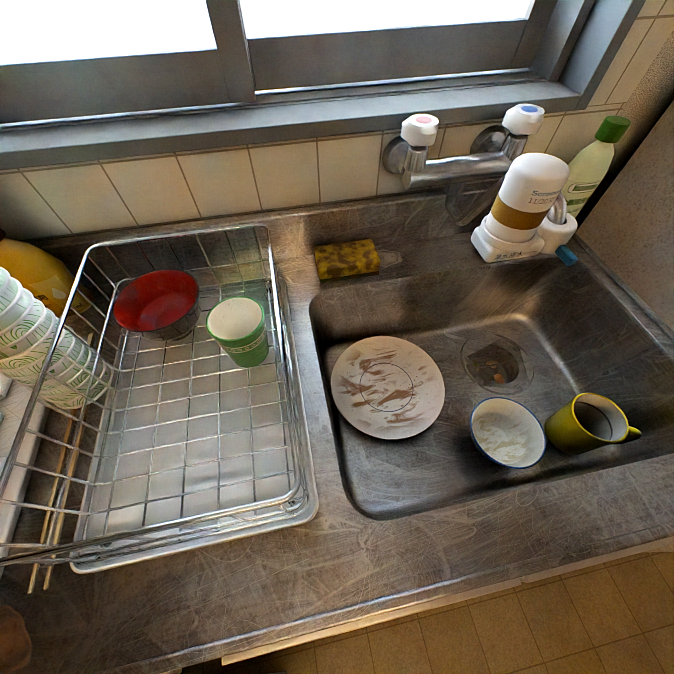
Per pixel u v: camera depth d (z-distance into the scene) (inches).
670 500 14.24
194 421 16.38
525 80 19.83
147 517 13.93
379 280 22.17
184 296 19.22
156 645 11.70
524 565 12.82
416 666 33.50
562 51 18.65
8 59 15.17
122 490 14.55
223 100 17.80
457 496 20.20
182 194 19.04
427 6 17.69
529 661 33.62
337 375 24.59
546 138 20.74
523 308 27.81
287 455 14.96
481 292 25.15
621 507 14.10
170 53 15.82
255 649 12.61
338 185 20.54
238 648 11.52
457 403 24.03
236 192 19.59
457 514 14.01
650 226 21.24
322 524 13.84
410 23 18.13
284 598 12.43
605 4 16.54
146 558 12.63
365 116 17.22
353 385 24.60
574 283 23.78
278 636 11.69
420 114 16.44
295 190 20.24
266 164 18.59
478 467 21.40
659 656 33.74
